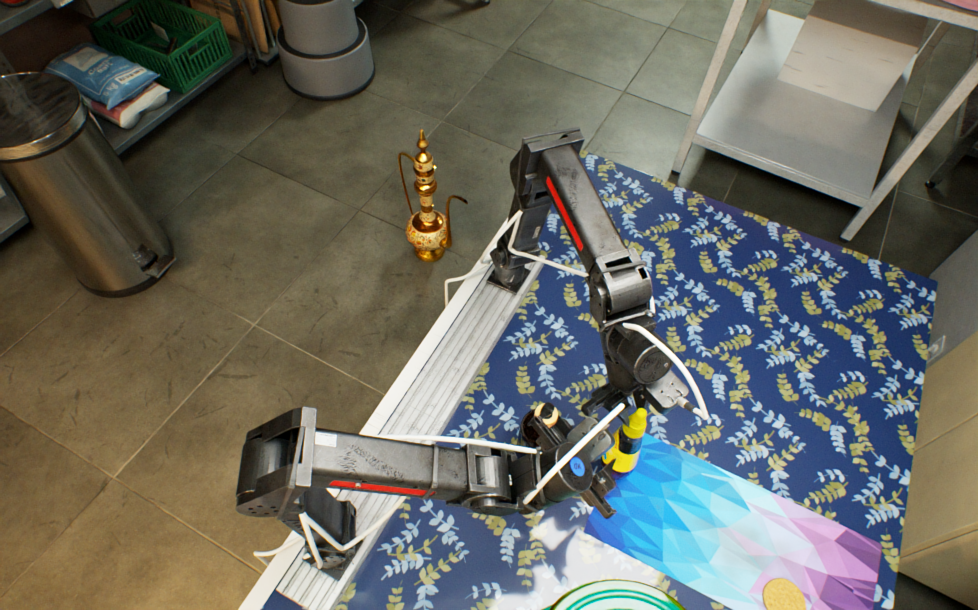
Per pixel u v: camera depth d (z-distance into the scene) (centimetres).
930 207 252.1
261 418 191.7
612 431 117.3
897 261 235.7
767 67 262.2
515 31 309.7
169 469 182.0
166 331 207.6
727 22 202.2
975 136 235.7
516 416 118.4
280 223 235.3
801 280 138.9
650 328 82.7
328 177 249.5
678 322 131.5
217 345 205.4
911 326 133.0
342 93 273.8
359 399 196.5
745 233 146.1
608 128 271.8
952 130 279.1
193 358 202.4
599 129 271.2
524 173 93.8
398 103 276.1
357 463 67.0
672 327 130.8
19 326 206.8
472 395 120.5
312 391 197.4
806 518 109.3
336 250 229.1
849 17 234.7
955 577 154.1
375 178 250.1
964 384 165.0
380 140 262.5
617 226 145.8
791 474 113.9
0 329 205.9
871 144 237.4
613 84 289.1
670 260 140.7
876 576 104.4
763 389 123.4
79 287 216.1
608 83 289.3
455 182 250.4
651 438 116.6
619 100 282.7
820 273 140.2
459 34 306.6
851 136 239.6
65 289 215.5
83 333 206.1
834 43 237.3
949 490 149.4
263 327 209.8
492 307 128.3
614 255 83.1
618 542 105.9
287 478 62.5
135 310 211.7
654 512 109.0
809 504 110.9
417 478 69.9
